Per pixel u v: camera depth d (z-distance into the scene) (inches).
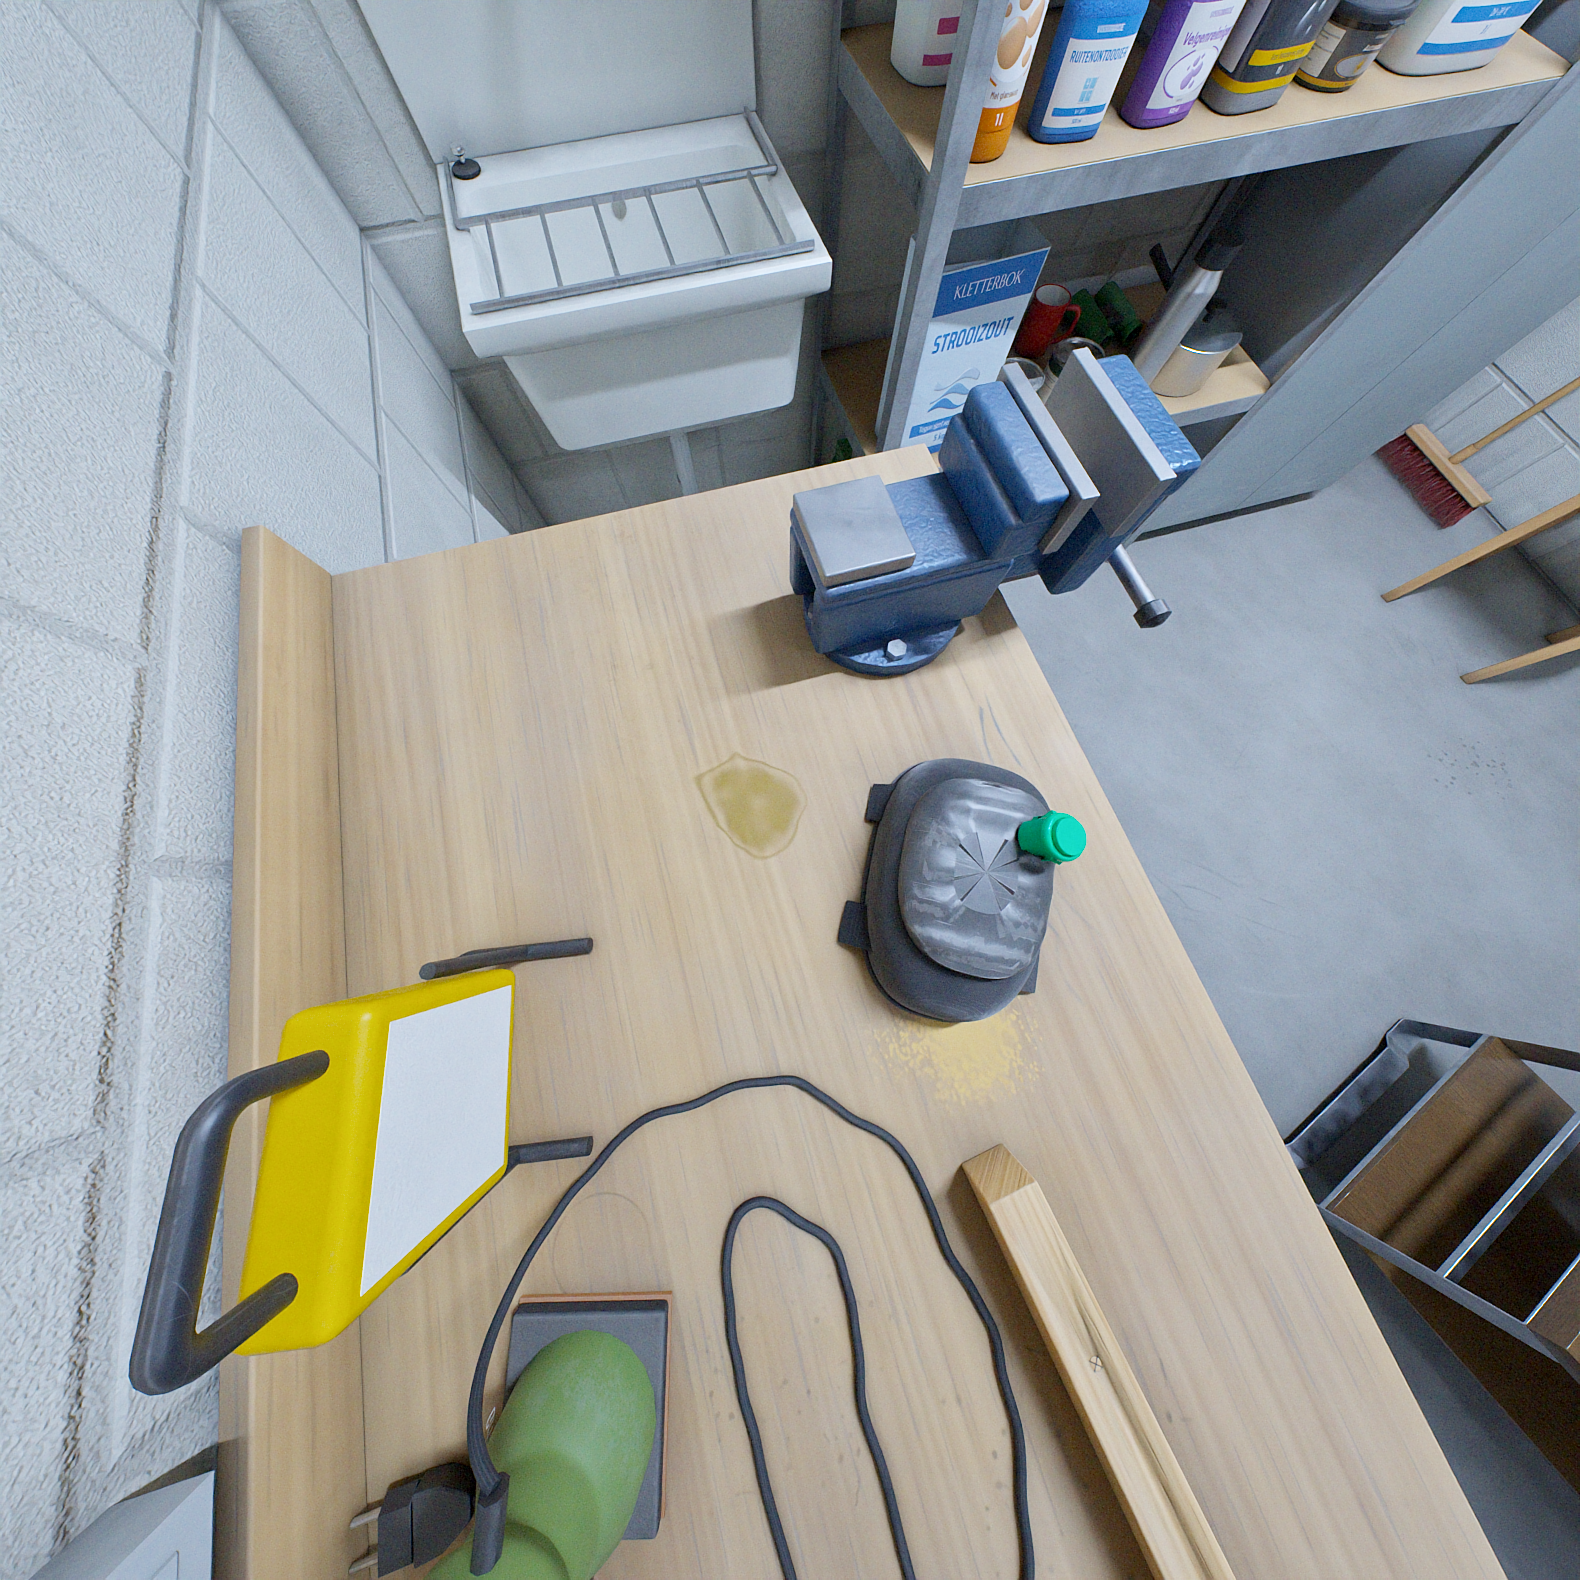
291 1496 9.08
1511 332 42.64
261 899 11.62
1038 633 56.63
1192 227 40.65
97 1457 7.59
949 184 21.81
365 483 21.78
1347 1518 10.07
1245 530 60.70
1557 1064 36.11
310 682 14.82
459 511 30.55
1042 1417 10.55
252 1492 8.60
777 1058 12.58
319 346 21.40
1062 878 13.86
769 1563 9.93
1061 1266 9.92
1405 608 57.29
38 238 11.76
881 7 26.09
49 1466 7.17
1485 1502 35.44
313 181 24.93
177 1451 8.40
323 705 15.04
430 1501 9.82
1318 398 43.89
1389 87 24.10
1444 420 62.25
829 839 14.23
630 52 25.04
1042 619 57.17
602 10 23.71
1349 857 48.95
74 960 8.89
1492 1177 35.80
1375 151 32.34
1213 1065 12.48
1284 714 53.49
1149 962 13.20
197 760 11.84
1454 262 34.35
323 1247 6.55
